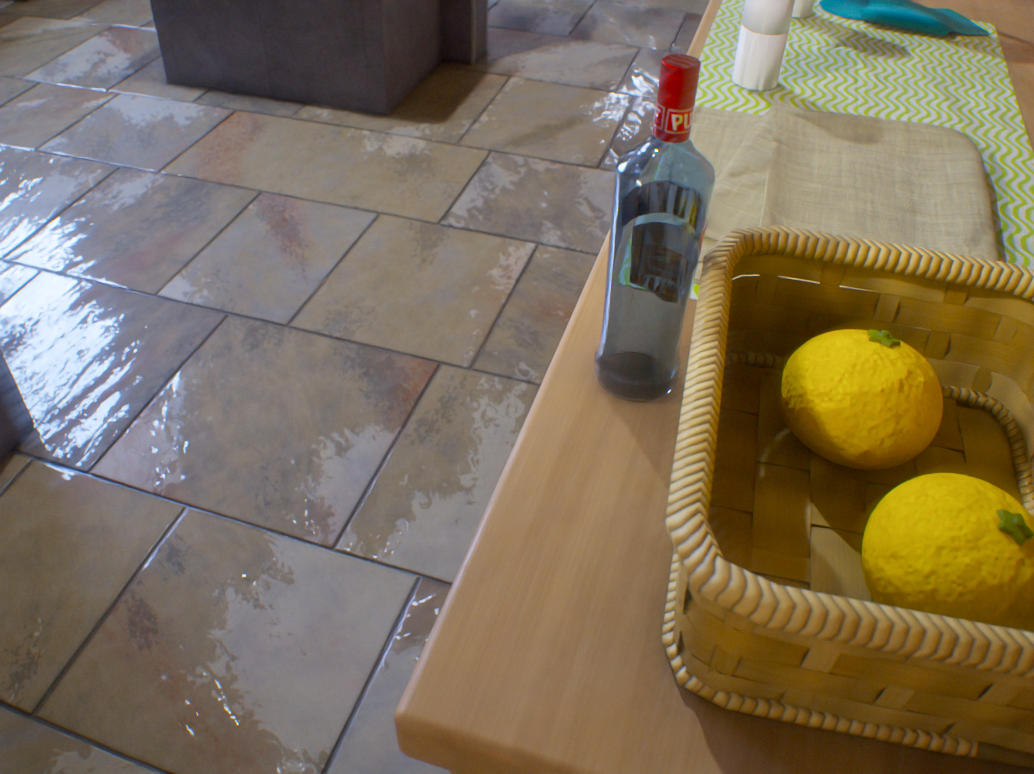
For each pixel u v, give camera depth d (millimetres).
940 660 238
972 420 400
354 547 1281
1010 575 272
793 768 280
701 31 771
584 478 375
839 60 728
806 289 401
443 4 2518
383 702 1100
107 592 1211
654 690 302
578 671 307
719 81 685
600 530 354
